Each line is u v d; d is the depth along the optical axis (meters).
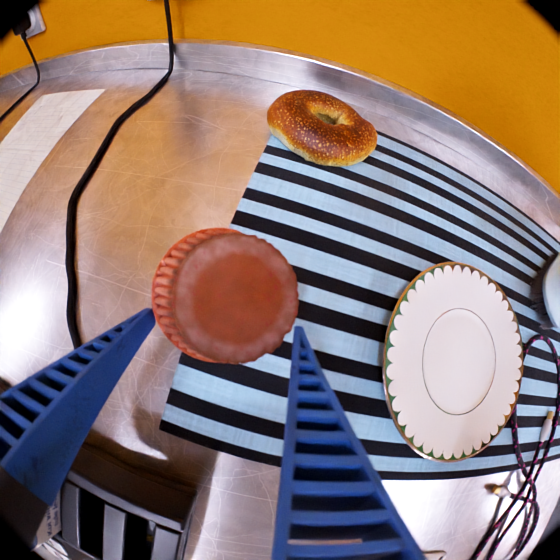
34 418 0.060
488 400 0.165
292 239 0.198
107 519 0.086
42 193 0.189
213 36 0.228
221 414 0.156
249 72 0.258
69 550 0.070
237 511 0.137
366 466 0.057
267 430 0.156
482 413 0.160
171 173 0.209
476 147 0.251
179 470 0.142
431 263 0.209
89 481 0.093
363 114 0.265
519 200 0.270
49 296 0.164
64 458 0.058
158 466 0.141
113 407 0.149
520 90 0.163
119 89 0.243
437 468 0.156
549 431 0.171
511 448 0.163
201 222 0.198
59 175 0.197
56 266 0.172
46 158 0.202
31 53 0.184
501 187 0.269
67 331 0.159
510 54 0.132
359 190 0.221
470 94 0.207
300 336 0.120
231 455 0.151
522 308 0.211
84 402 0.075
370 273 0.198
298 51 0.235
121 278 0.177
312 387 0.093
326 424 0.077
